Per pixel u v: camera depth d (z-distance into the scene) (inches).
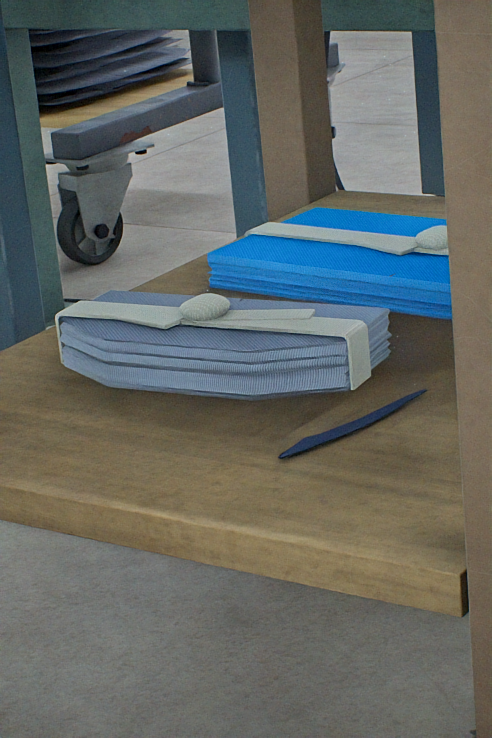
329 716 39.84
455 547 29.35
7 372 40.10
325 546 29.86
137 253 78.75
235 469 33.43
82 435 35.88
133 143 77.24
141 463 34.16
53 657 43.73
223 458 34.01
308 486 32.34
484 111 25.20
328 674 41.65
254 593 46.01
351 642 43.02
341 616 44.34
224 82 66.03
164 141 101.14
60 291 69.47
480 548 27.74
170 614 45.33
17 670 43.26
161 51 89.69
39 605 46.52
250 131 66.10
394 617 44.03
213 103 82.25
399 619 43.90
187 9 59.98
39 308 60.41
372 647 42.68
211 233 80.81
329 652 42.65
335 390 36.82
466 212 25.91
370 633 43.36
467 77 25.18
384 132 97.85
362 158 92.31
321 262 42.93
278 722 39.81
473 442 27.16
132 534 32.25
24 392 38.70
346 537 30.12
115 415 36.80
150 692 41.63
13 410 37.67
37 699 41.82
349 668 41.82
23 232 59.30
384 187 85.95
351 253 43.43
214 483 32.89
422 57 77.60
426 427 34.53
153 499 32.45
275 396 36.86
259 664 42.42
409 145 94.18
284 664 42.30
